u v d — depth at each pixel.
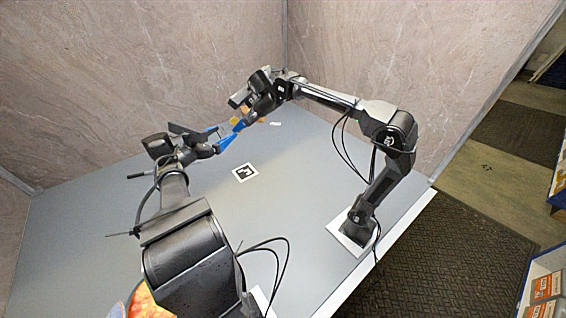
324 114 1.192
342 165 0.915
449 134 0.721
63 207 0.775
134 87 0.852
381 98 0.866
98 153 0.896
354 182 0.838
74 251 0.646
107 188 0.842
